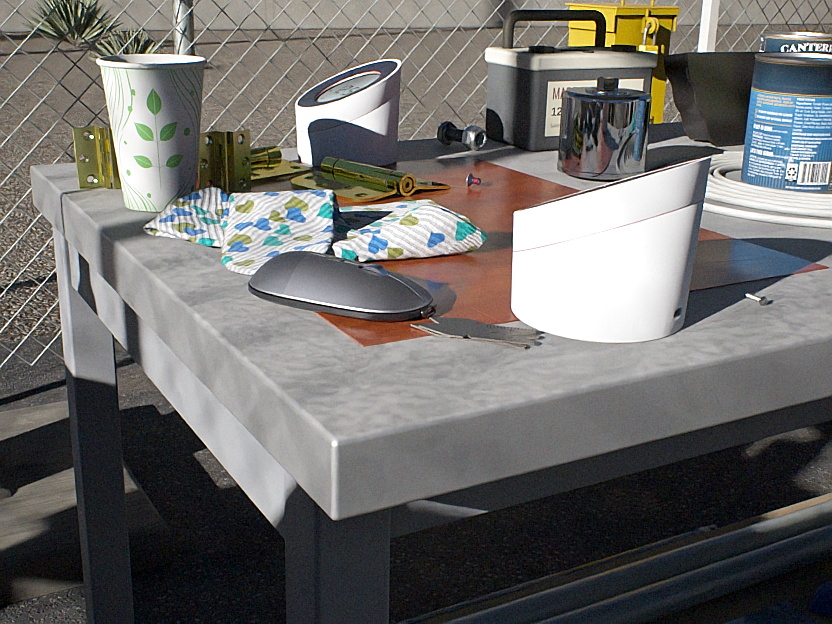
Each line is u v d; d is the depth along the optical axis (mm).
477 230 687
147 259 672
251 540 1800
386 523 502
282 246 679
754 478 2063
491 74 1135
